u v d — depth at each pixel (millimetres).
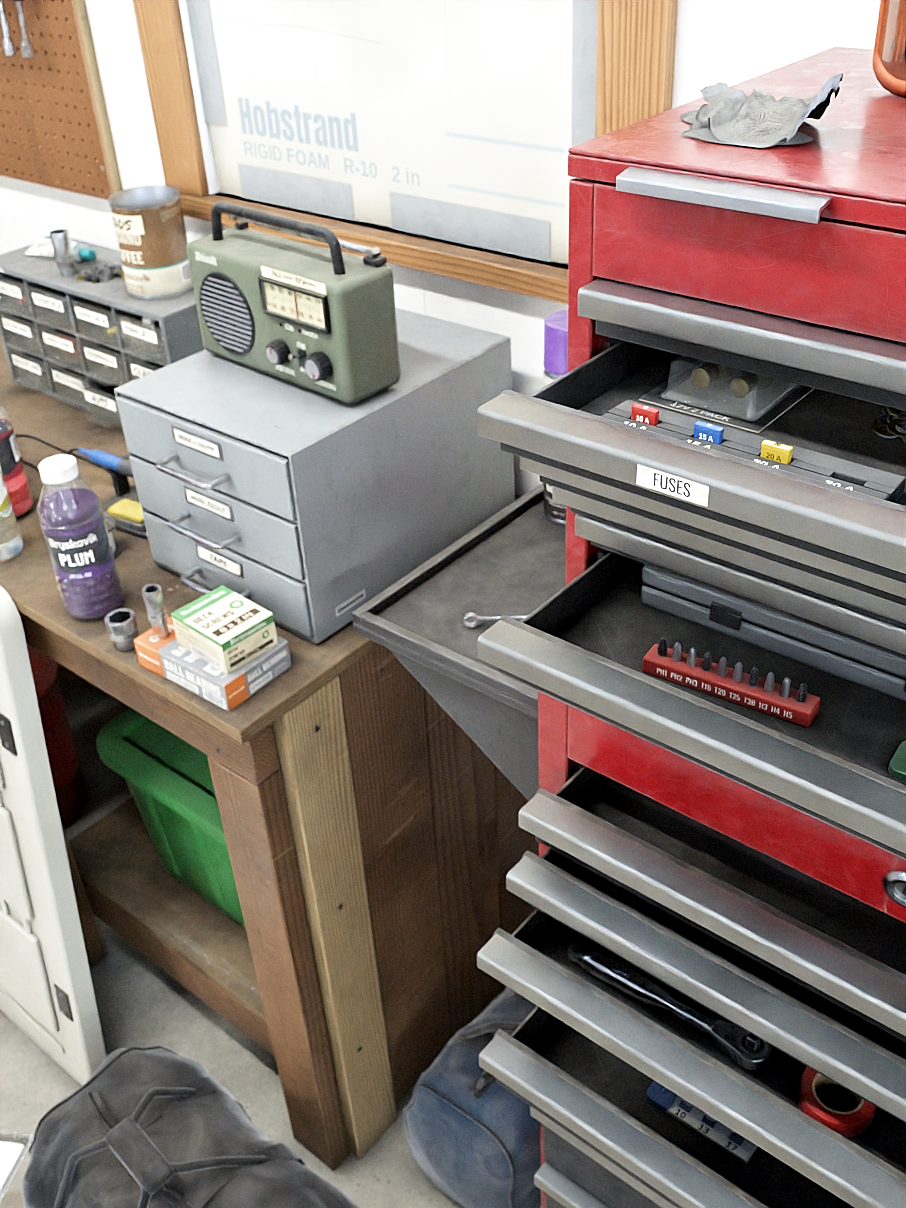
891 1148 919
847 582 722
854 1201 844
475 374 1409
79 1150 1516
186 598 1446
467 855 1739
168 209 1660
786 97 810
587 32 1245
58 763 2339
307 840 1398
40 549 1561
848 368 703
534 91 1322
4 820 1650
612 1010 975
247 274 1300
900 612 724
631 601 960
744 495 655
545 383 1286
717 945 1015
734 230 734
